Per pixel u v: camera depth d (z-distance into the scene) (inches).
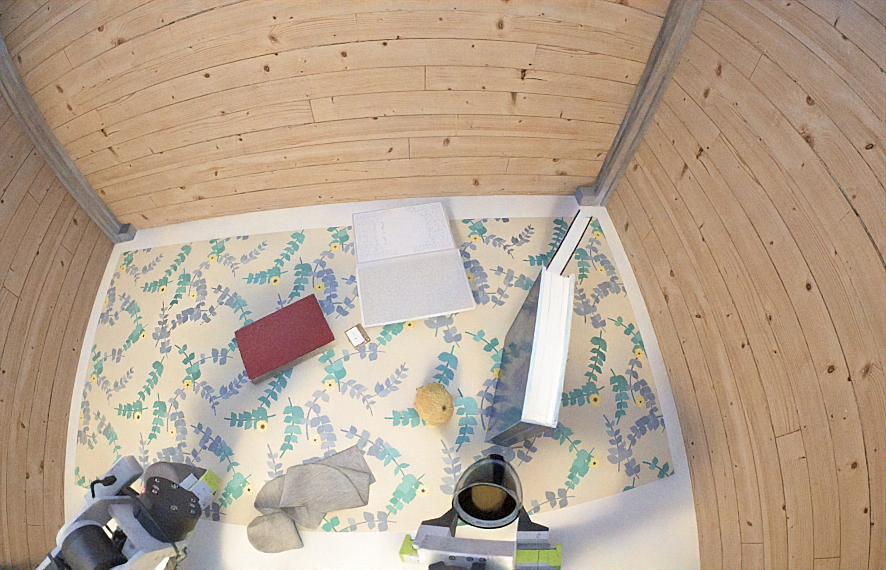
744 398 16.49
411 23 18.59
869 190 7.28
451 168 30.17
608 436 22.56
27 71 11.62
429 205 30.99
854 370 8.56
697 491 19.52
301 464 20.92
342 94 22.70
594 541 18.86
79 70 14.36
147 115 20.11
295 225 31.06
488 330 26.53
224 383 23.52
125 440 20.21
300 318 25.35
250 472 20.51
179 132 22.38
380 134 26.29
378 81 22.17
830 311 10.40
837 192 9.31
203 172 26.47
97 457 18.96
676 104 20.58
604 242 31.18
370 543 18.89
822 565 6.67
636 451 21.90
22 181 15.56
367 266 27.66
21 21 7.98
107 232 27.92
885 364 6.64
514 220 31.92
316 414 22.94
